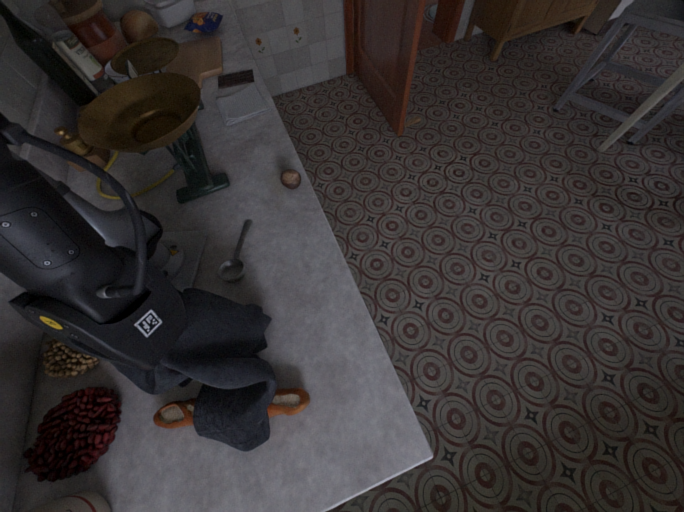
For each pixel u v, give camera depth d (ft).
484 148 5.987
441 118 6.559
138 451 1.324
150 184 2.186
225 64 2.982
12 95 2.171
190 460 1.290
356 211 5.431
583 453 3.412
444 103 6.816
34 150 2.076
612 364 3.843
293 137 6.631
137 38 3.222
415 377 3.938
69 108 2.647
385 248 4.983
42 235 0.648
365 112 6.881
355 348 1.473
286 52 6.722
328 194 5.699
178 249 1.783
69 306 0.723
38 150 2.111
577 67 7.088
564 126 6.120
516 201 5.261
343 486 1.203
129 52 2.190
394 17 4.923
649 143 5.699
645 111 4.822
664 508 3.139
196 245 1.839
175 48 2.169
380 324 4.335
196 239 1.862
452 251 4.854
